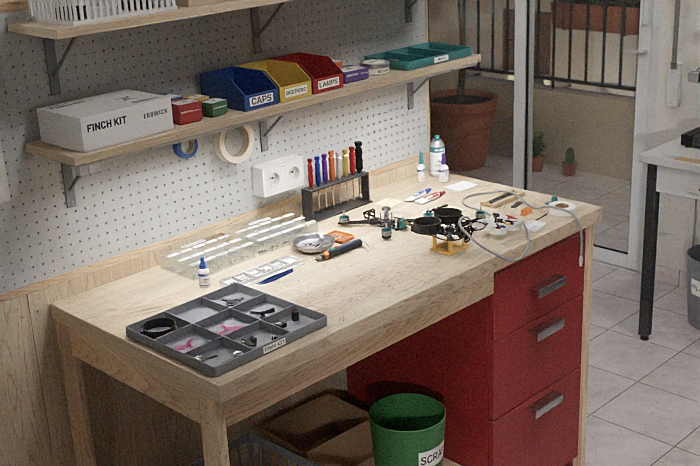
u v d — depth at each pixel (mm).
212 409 2024
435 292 2407
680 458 3228
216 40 2624
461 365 2786
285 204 2868
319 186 2870
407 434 2604
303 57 2746
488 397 2749
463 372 2788
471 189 3067
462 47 3035
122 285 2480
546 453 2995
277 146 2803
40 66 2258
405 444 2616
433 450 2650
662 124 4342
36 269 2356
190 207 2634
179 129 2324
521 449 2891
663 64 4265
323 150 2930
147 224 2550
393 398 2783
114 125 2200
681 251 4441
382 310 2283
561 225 2741
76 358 2409
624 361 3851
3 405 2368
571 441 3087
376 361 3028
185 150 2585
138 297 2406
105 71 2376
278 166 2758
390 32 3025
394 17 3024
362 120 3019
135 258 2544
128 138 2233
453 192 3048
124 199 2486
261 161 2773
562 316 2898
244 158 2660
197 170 2625
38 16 2169
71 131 2170
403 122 3149
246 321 2239
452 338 2782
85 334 2311
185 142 2580
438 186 3109
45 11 2144
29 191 2302
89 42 2331
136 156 2485
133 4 2177
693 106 4222
